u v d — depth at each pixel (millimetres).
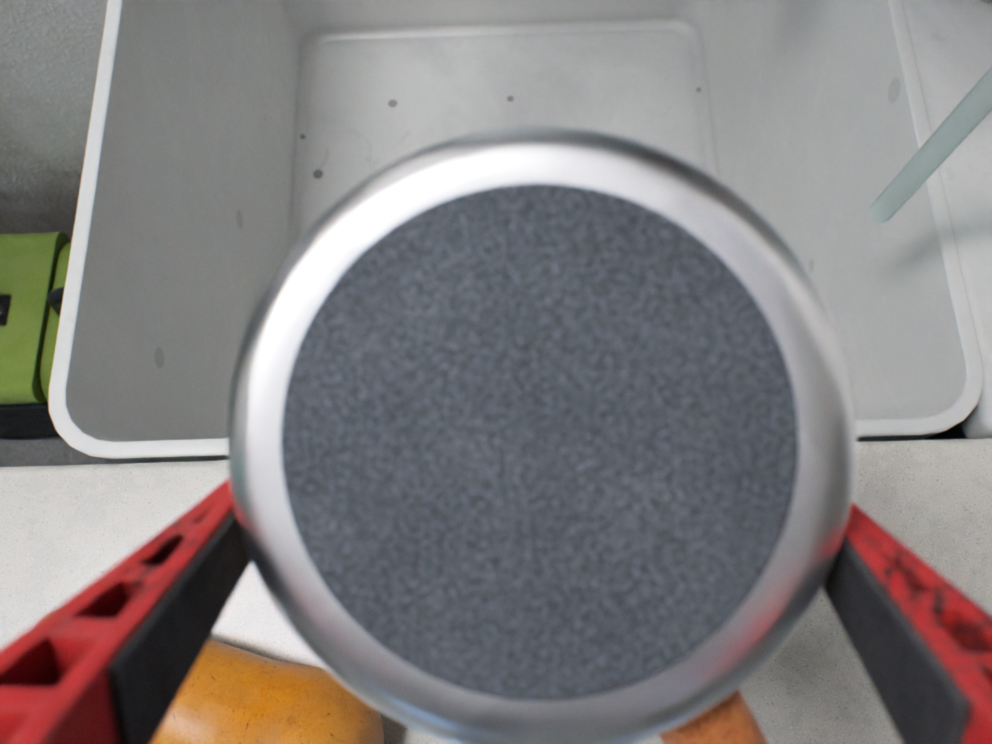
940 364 431
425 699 103
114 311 462
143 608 91
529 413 102
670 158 105
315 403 103
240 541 116
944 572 333
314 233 106
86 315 434
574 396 101
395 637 102
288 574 104
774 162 653
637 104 828
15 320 1122
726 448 100
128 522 344
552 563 101
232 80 656
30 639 85
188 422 547
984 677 82
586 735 102
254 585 335
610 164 104
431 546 102
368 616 102
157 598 93
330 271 105
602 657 100
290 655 327
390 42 857
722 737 120
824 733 315
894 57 474
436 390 102
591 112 826
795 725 316
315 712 272
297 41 837
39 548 342
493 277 102
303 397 103
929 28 473
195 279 568
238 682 281
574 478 101
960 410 401
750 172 706
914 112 456
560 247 102
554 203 102
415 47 854
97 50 958
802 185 600
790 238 623
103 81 470
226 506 116
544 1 830
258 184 702
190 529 109
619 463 101
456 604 101
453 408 102
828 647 325
